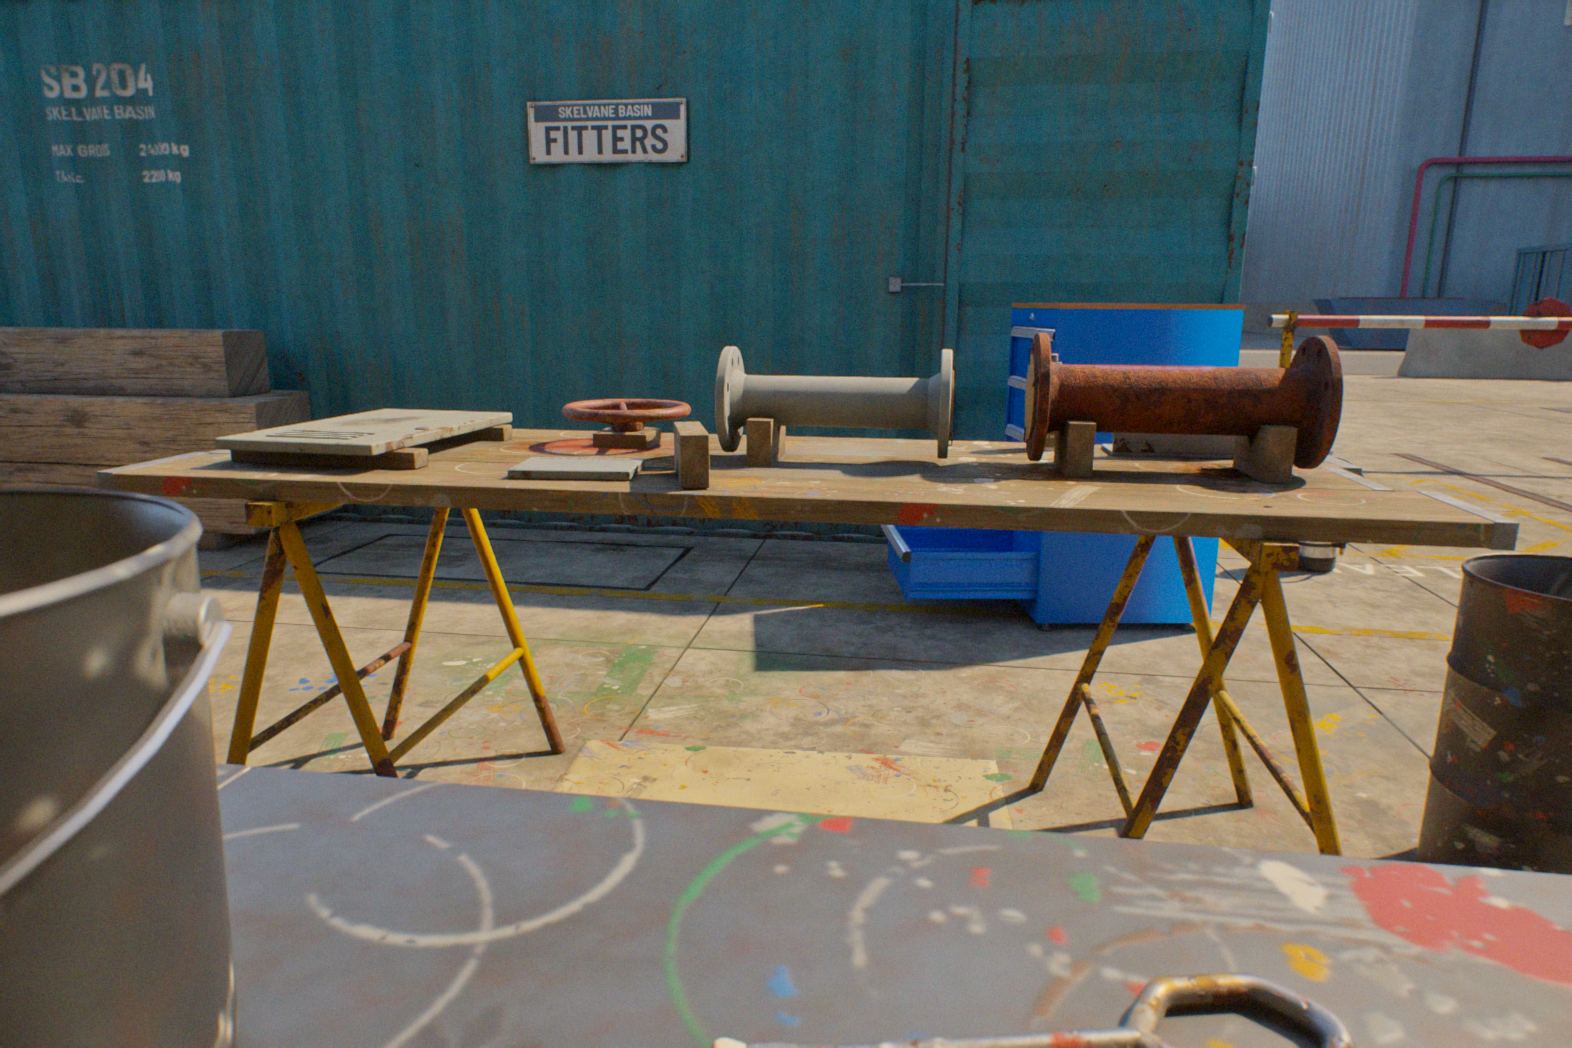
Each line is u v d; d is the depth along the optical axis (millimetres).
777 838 339
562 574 3881
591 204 4333
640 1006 257
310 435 1712
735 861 325
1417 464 6760
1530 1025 253
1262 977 260
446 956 277
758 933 288
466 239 4438
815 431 4392
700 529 4570
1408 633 3244
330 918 293
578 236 4359
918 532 3664
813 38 4054
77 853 179
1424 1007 259
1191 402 1622
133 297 4750
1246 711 2613
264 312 4694
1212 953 280
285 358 4734
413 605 2308
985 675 2854
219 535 4221
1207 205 3907
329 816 351
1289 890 310
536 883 312
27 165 4697
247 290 4653
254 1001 258
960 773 2250
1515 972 273
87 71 4571
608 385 4520
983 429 4231
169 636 198
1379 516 1361
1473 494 5676
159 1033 201
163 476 1623
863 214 4187
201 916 216
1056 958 277
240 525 4204
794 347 4354
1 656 163
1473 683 1714
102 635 180
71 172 4657
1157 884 313
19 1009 173
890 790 2173
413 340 4581
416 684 2758
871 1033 248
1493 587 1667
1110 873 319
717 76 4141
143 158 4622
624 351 4466
